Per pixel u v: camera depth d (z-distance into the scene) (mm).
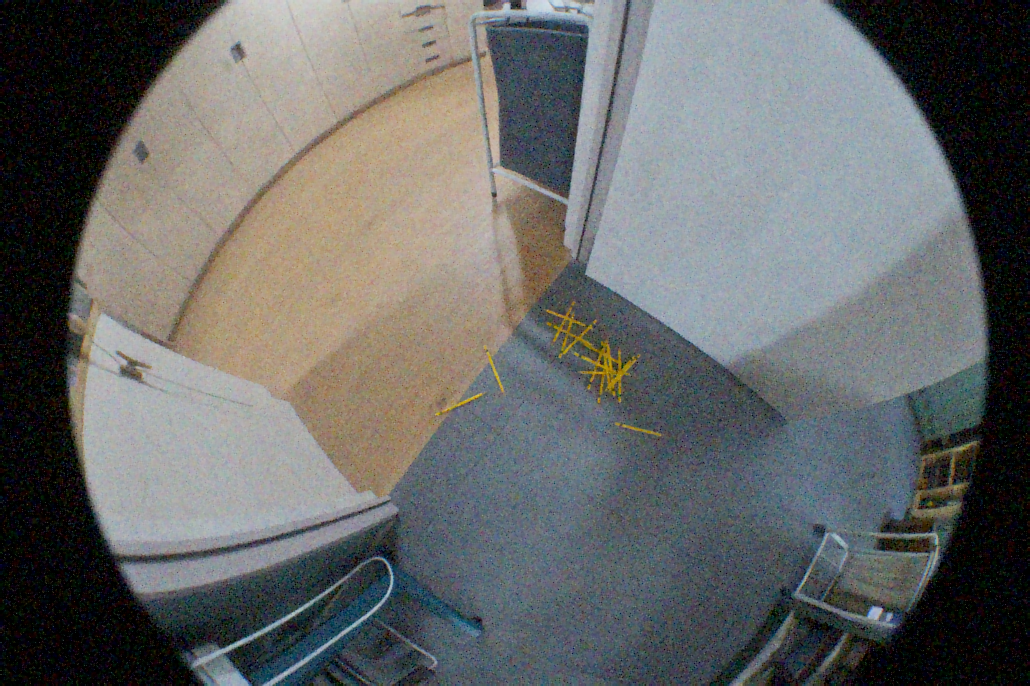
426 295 944
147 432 133
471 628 551
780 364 618
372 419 816
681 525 699
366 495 702
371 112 1529
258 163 1049
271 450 531
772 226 365
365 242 1035
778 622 426
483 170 1147
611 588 646
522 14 307
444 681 497
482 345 886
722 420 797
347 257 1015
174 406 251
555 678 515
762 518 672
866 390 366
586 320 907
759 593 558
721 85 217
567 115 595
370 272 984
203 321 971
